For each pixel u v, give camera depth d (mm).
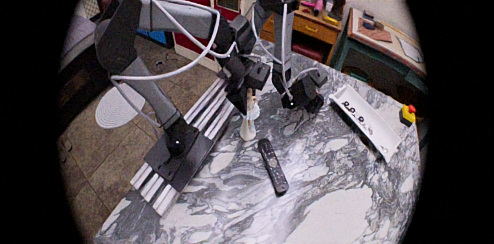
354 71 1646
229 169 624
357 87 929
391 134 681
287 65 629
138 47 2450
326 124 765
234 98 539
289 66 639
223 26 431
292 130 738
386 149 682
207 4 1670
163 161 558
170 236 491
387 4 1371
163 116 446
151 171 565
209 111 728
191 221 520
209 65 2141
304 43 1797
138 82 352
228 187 587
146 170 569
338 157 670
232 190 582
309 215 544
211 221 524
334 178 619
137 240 474
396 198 570
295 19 1543
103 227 480
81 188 1244
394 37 1266
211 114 714
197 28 389
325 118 785
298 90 601
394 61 1157
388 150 685
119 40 281
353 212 548
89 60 1579
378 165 652
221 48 472
